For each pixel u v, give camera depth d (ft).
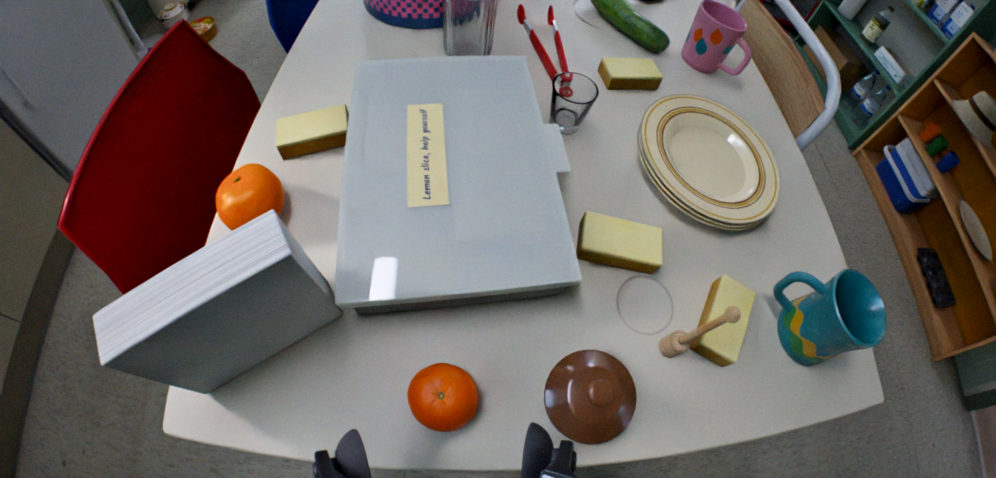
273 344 0.912
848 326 1.107
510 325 1.113
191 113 1.493
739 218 1.310
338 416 0.915
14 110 1.937
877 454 3.279
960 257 4.160
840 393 1.132
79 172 0.891
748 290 1.190
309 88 1.440
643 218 1.362
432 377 0.903
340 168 1.279
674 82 1.785
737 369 1.136
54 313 2.642
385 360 1.010
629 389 1.026
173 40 1.289
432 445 0.922
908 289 4.539
